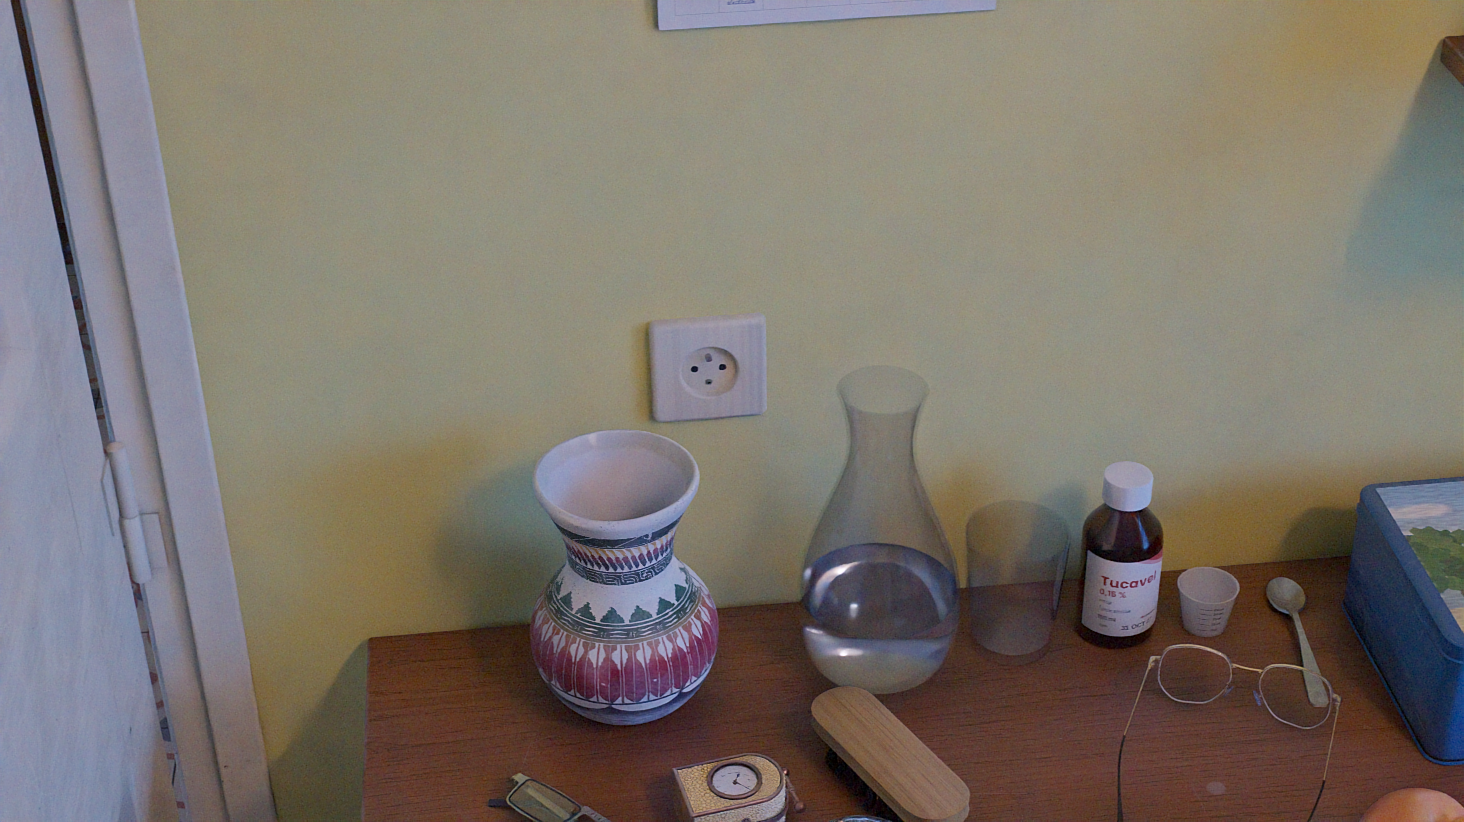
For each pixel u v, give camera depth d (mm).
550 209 1447
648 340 1509
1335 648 1576
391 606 1606
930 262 1500
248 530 1556
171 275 1433
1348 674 1552
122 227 1411
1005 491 1611
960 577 1650
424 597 1605
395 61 1380
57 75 1360
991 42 1418
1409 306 1563
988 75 1430
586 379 1520
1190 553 1662
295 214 1428
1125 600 1552
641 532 1414
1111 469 1533
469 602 1611
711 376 1526
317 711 1650
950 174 1466
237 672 1612
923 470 1593
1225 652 1574
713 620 1501
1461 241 1539
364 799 1465
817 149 1445
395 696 1550
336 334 1479
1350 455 1629
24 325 1306
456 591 1605
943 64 1422
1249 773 1471
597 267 1474
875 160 1454
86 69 1352
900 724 1459
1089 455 1602
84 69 1360
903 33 1407
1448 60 1443
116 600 1499
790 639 1595
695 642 1479
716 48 1399
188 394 1482
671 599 1473
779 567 1626
